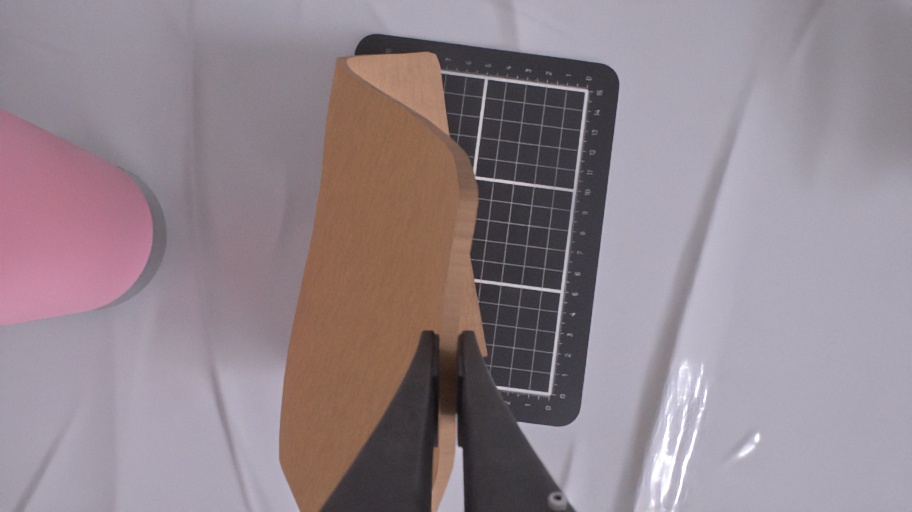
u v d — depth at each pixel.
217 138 0.281
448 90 0.279
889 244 0.282
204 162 0.280
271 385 0.277
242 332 0.278
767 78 0.284
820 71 0.285
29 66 0.281
